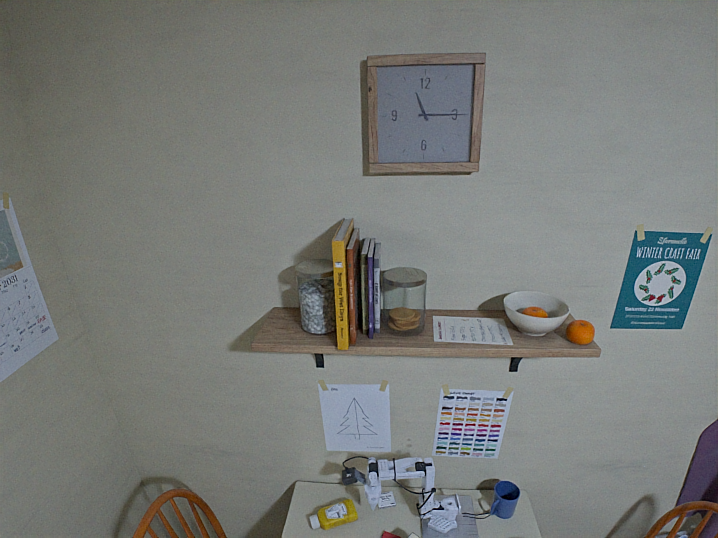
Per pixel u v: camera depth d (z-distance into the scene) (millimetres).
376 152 876
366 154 914
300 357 1157
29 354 988
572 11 751
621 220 911
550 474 1252
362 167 926
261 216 998
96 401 1249
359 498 1277
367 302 903
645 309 992
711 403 1089
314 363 1160
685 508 1011
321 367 1157
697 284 951
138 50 863
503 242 963
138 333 1185
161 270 1089
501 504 1152
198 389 1248
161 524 1588
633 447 1179
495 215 939
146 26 840
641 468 1213
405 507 1237
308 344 902
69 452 1115
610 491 1265
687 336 1011
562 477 1254
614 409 1127
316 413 1236
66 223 1060
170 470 1429
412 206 951
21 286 965
